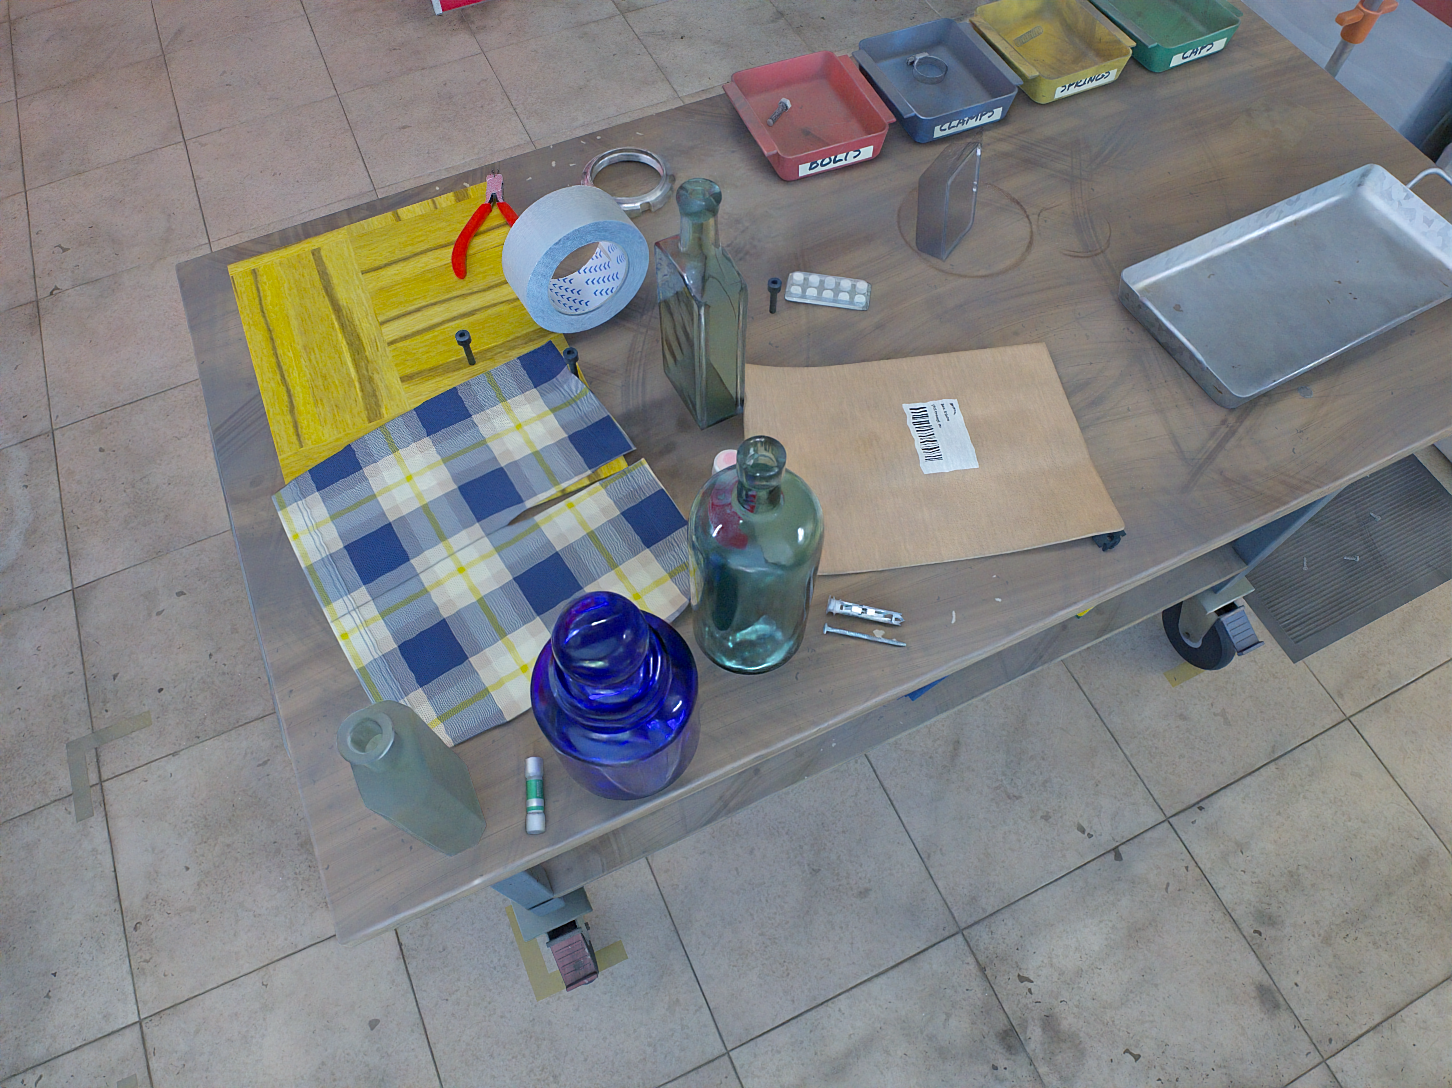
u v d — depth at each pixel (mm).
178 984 1377
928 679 710
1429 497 1773
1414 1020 1347
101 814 1497
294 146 2258
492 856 642
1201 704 1584
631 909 1431
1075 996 1370
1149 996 1369
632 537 758
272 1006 1364
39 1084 1309
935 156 976
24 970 1383
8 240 2117
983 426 804
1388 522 1746
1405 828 1481
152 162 2237
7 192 2195
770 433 802
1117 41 1017
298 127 2292
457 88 2357
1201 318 867
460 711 688
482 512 765
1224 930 1411
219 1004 1365
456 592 734
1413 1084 1306
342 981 1381
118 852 1468
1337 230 924
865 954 1400
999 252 910
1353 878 1445
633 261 824
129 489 1791
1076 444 795
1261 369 839
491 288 884
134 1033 1344
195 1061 1328
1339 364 846
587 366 844
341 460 790
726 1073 1325
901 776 1528
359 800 660
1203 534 761
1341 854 1463
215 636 1646
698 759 675
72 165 2237
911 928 1418
